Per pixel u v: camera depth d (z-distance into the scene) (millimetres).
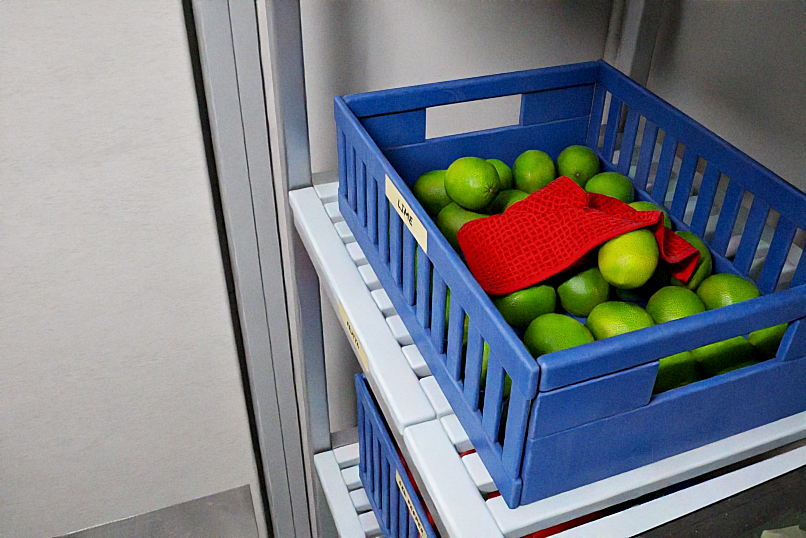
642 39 903
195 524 1359
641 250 595
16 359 1041
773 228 792
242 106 896
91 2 825
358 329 658
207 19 825
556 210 646
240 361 1243
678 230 744
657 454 535
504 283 627
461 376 603
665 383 545
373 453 947
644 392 485
